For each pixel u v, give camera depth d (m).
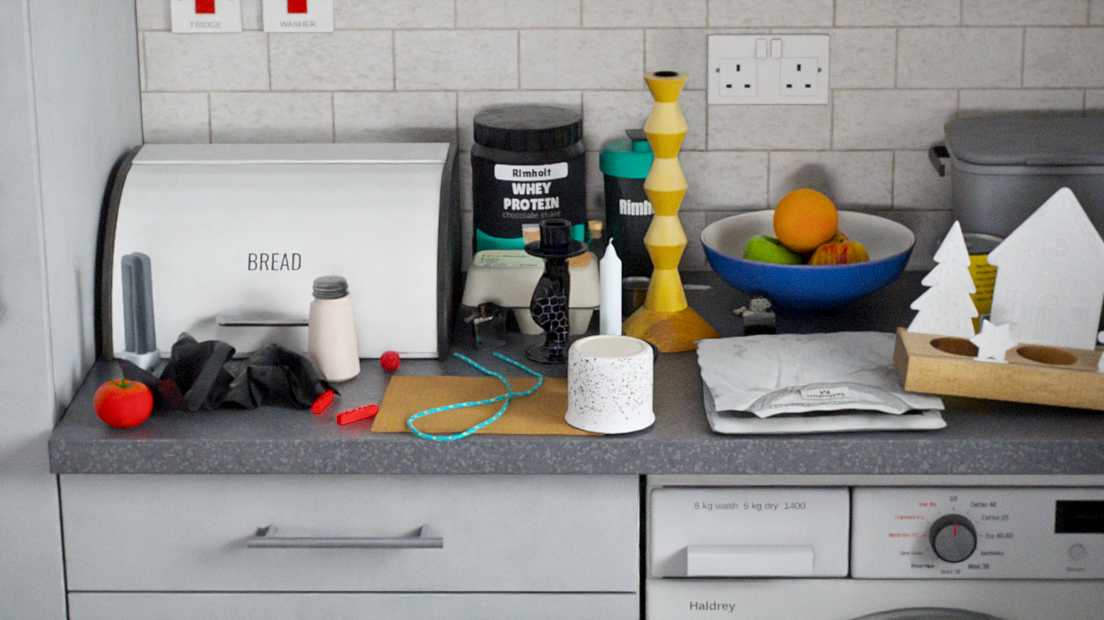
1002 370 2.735
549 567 2.795
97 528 2.798
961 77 3.212
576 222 3.159
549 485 2.769
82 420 2.784
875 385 2.776
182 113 3.254
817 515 2.813
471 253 3.294
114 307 2.963
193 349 2.826
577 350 2.721
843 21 3.197
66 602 2.833
